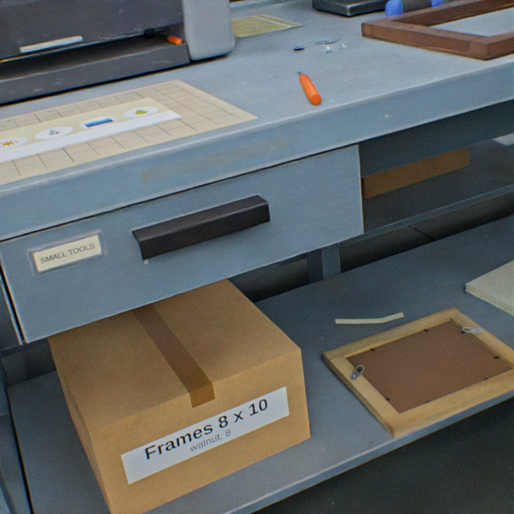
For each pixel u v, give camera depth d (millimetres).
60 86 939
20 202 638
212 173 706
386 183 2153
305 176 762
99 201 669
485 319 1498
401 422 1219
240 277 1825
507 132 1812
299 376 1178
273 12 1361
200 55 1004
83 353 1224
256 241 767
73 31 920
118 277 715
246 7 1535
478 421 1585
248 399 1146
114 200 674
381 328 1516
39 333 702
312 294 1678
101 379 1149
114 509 1106
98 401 1097
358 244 2428
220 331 1232
